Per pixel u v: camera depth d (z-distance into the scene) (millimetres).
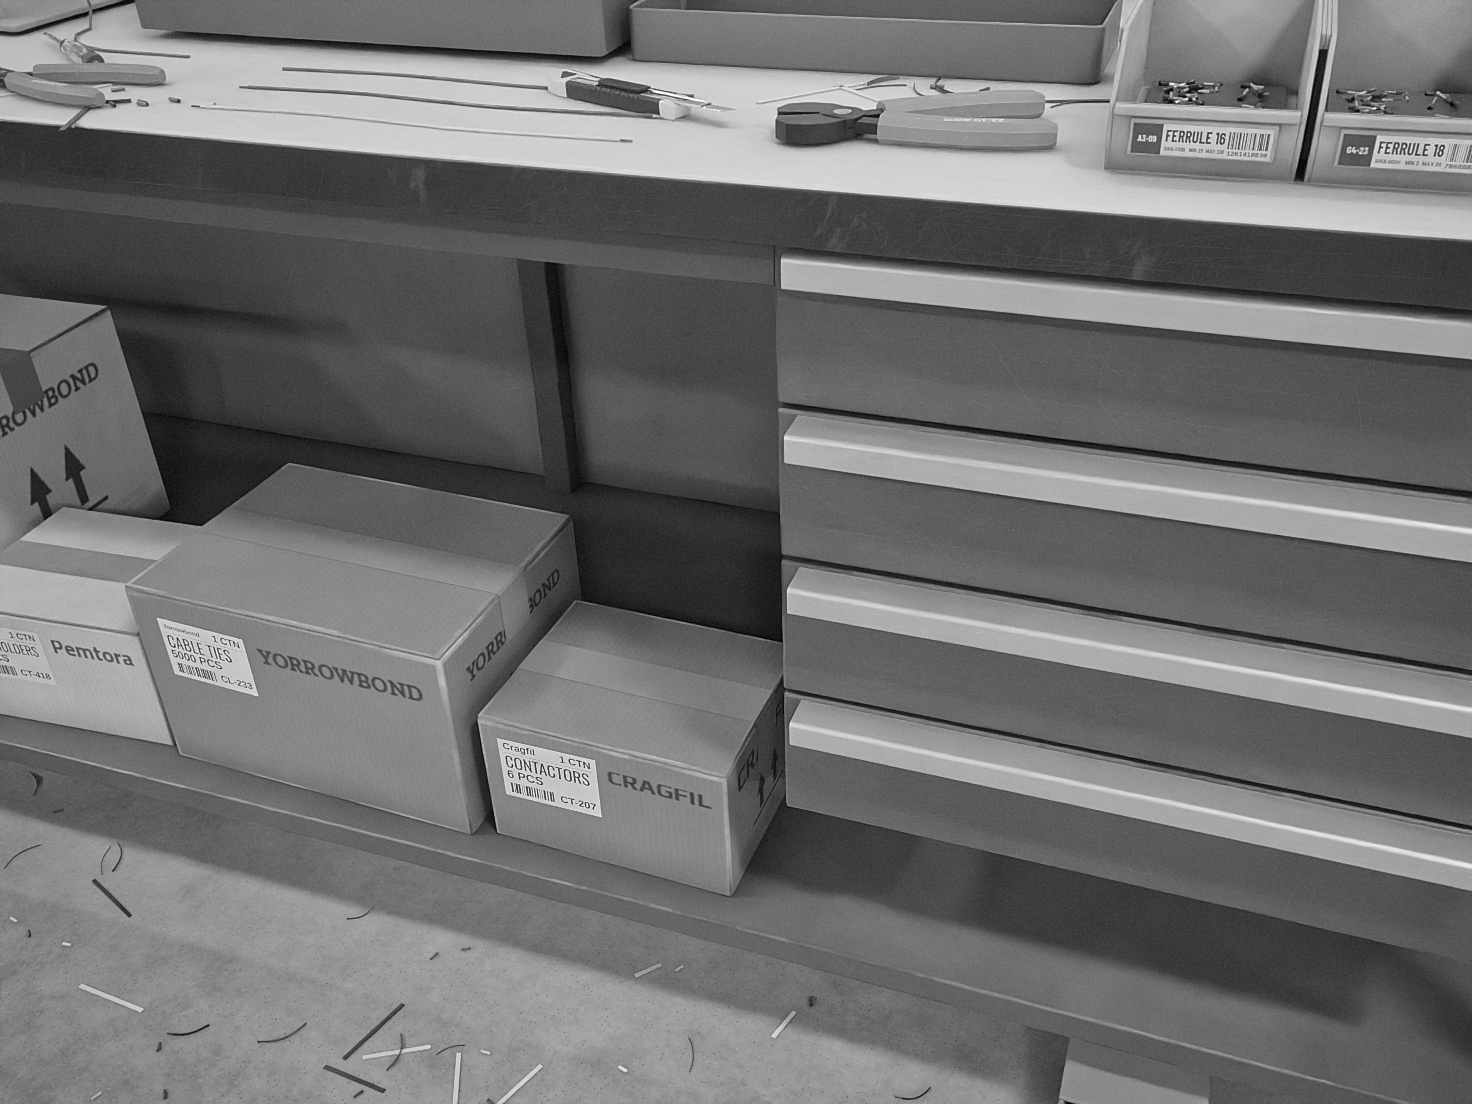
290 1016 1425
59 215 2002
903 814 1101
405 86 1037
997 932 1228
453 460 1990
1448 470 807
